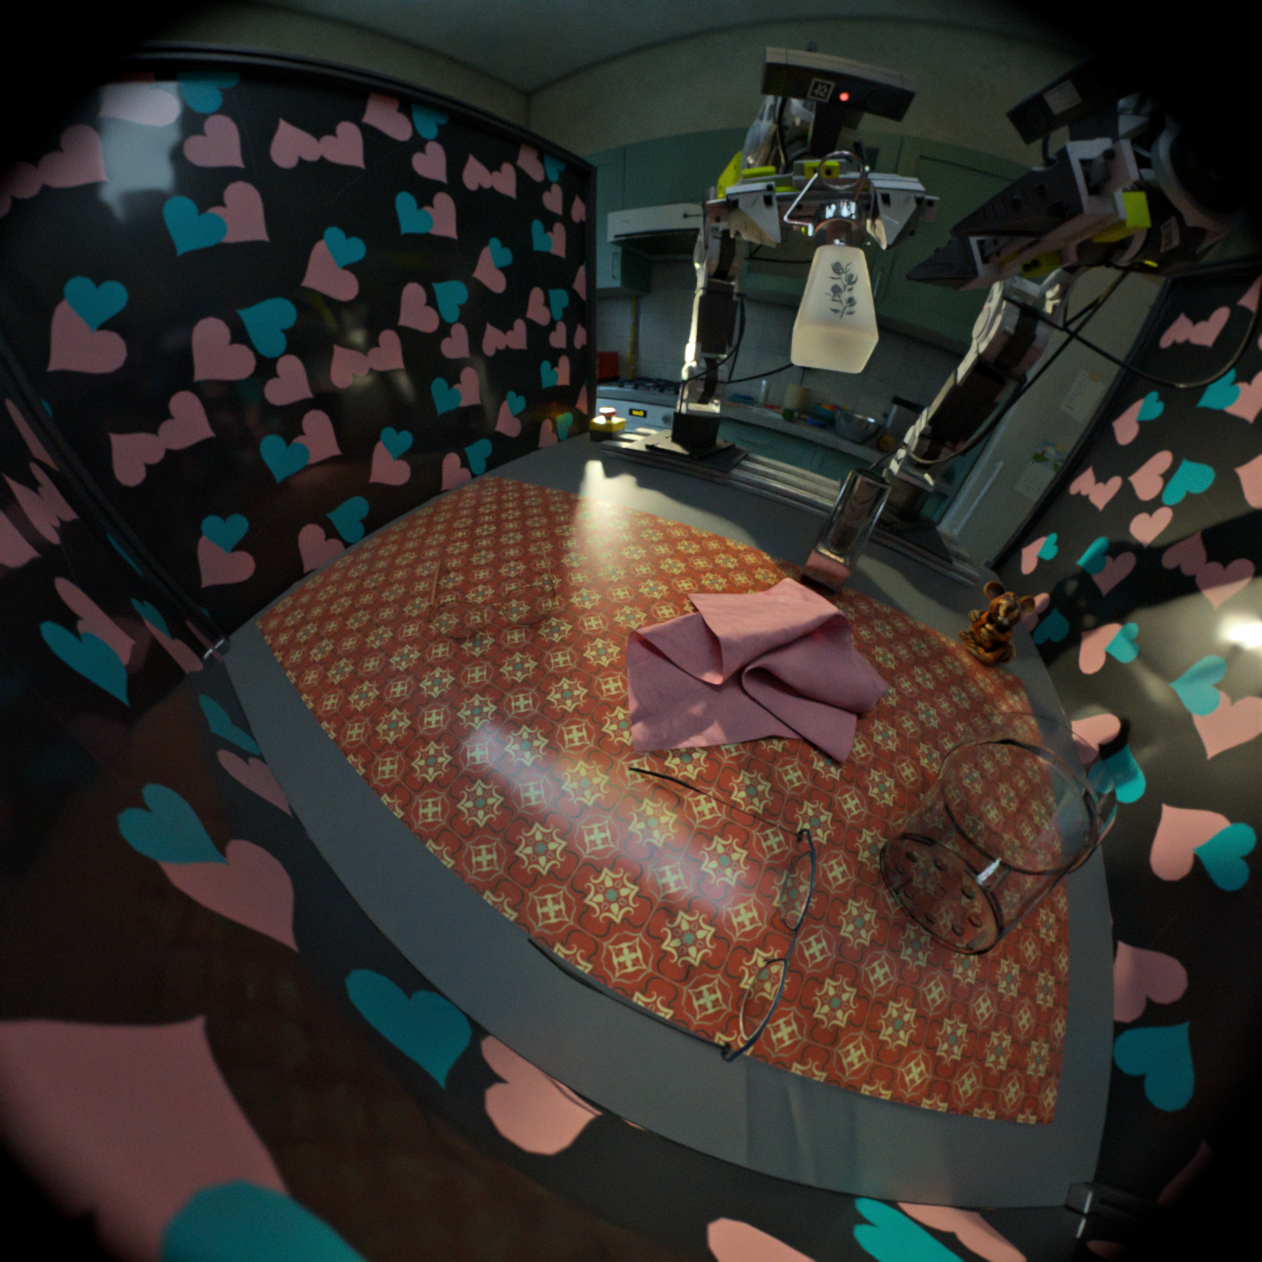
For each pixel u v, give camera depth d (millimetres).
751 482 544
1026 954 110
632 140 678
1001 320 143
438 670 283
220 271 111
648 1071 112
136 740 82
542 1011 133
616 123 615
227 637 305
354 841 185
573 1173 52
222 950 56
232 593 298
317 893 134
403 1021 93
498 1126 63
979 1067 73
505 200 279
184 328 118
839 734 234
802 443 1164
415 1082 65
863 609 354
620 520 461
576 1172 53
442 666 286
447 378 427
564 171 293
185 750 117
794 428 1113
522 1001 136
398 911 161
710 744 242
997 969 112
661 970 149
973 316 551
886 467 995
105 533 130
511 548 410
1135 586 161
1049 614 313
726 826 204
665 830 203
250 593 321
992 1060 73
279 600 355
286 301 185
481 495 527
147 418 133
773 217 128
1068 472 275
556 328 538
